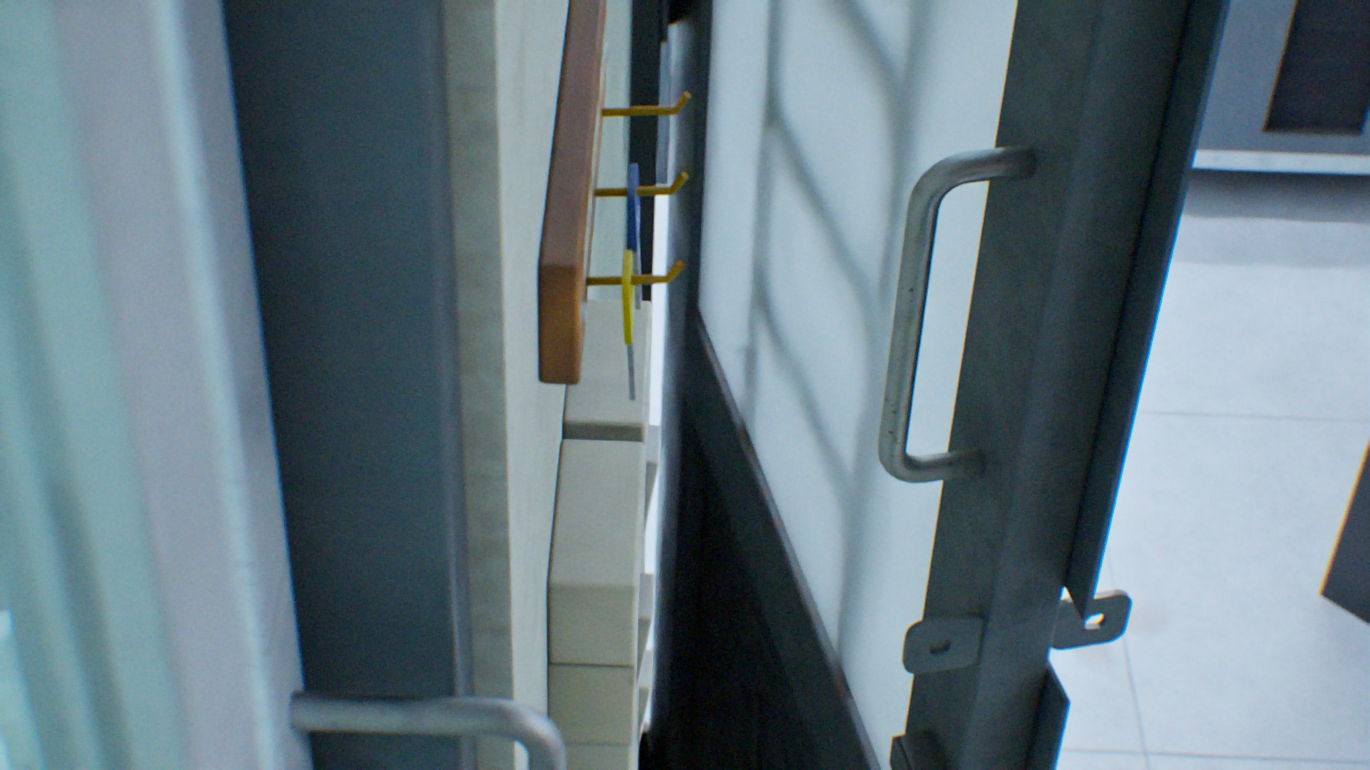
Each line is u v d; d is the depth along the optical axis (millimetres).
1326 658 2629
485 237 474
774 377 1472
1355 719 2558
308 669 522
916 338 991
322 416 468
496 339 493
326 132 420
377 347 456
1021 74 942
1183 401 2983
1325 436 2939
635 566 716
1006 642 1098
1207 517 2809
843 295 1283
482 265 479
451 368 474
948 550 1127
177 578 256
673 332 1744
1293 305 3156
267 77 412
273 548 473
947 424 1127
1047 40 909
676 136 1636
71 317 225
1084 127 892
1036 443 1008
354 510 487
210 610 275
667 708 1996
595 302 821
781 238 1405
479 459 517
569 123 650
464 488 516
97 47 212
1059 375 983
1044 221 938
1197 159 3224
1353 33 3189
